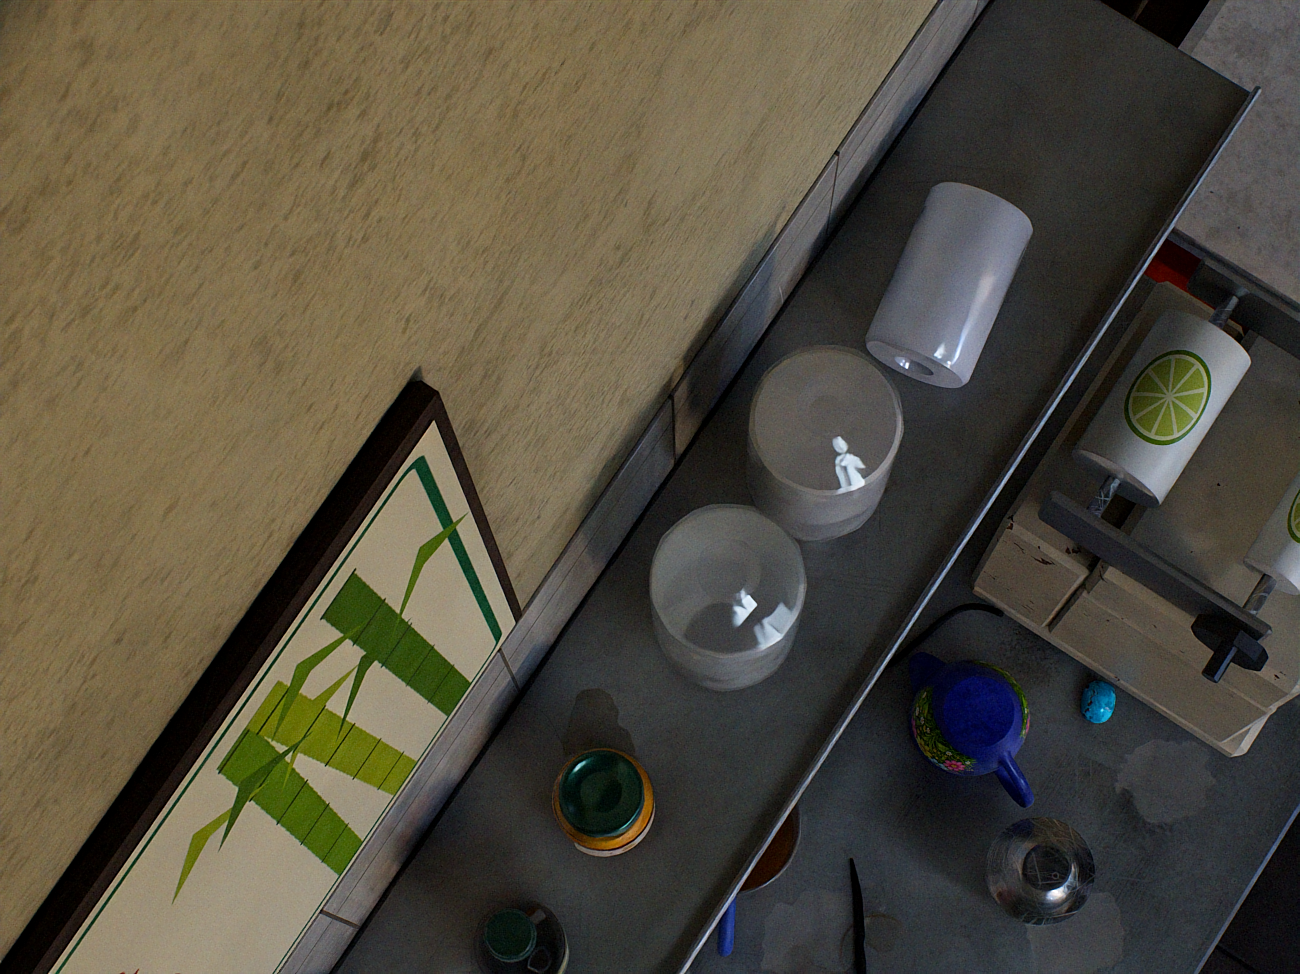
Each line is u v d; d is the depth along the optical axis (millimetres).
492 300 1253
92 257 780
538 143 1161
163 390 906
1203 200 2668
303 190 915
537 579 1848
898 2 1794
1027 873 2323
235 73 796
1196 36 2706
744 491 2087
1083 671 2561
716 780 2044
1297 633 2186
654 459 1984
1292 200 2666
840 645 2062
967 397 2097
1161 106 2139
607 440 1772
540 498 1674
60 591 932
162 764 1167
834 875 2529
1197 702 2402
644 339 1676
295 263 954
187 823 1233
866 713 2557
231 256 888
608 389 1665
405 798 1863
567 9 1078
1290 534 2128
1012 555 2331
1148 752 2544
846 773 2547
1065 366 2100
